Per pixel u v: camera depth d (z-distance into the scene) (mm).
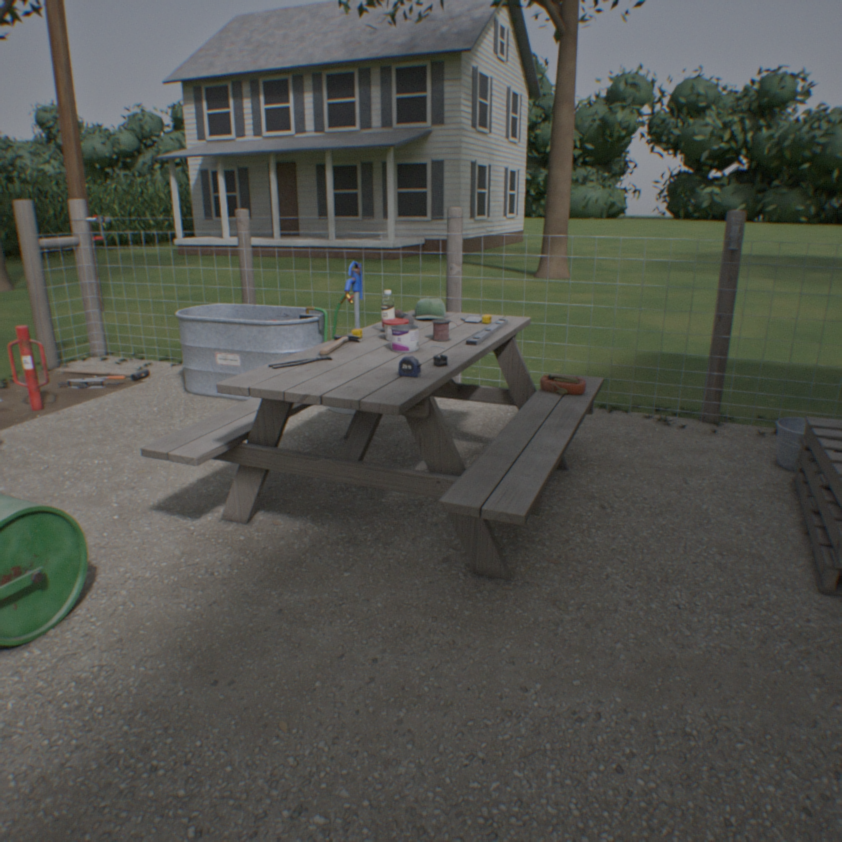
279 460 2675
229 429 2805
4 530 1991
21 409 4578
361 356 2736
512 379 3449
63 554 2209
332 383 2331
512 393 3472
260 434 2722
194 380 4872
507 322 3491
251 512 2898
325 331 4594
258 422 2707
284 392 2254
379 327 3372
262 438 2725
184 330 4779
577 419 2910
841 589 2344
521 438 2681
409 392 2217
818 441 2878
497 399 3558
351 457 2594
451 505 2116
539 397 3239
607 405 4408
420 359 2679
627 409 4428
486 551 2469
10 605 2036
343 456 2606
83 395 4907
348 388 2269
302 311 5016
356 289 4473
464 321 3522
